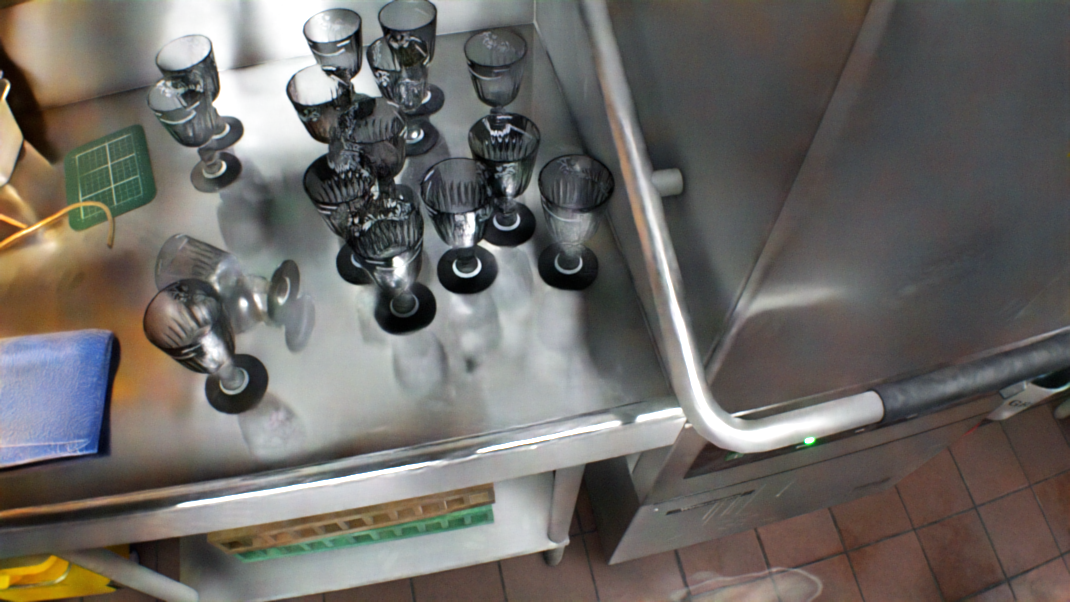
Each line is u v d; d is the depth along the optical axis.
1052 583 1.417
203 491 0.630
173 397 0.722
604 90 0.614
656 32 0.584
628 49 0.667
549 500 1.326
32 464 0.672
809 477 1.073
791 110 0.394
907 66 0.323
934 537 1.500
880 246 0.475
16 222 0.855
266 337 0.765
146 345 0.757
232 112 0.976
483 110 0.973
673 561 1.488
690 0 0.500
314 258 0.827
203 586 1.217
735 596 1.442
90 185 0.895
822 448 0.931
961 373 0.568
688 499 0.991
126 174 0.906
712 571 1.474
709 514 1.123
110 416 0.707
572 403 0.724
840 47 0.332
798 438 0.548
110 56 0.955
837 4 0.325
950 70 0.331
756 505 1.158
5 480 0.660
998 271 0.565
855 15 0.313
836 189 0.403
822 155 0.374
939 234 0.480
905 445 1.068
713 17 0.469
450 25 1.066
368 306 0.789
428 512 1.188
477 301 0.794
